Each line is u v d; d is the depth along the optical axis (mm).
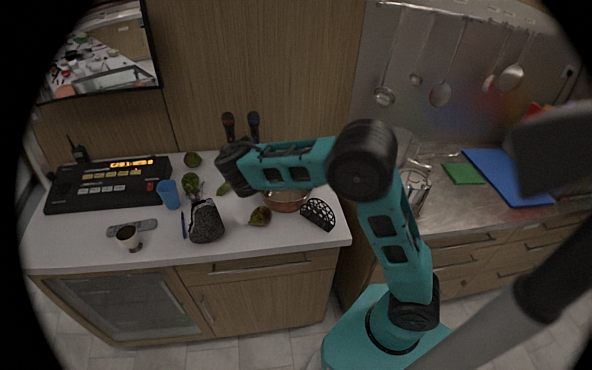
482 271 1416
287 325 1423
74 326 1397
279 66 1026
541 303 194
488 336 248
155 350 1389
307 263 936
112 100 963
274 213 975
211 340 1471
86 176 946
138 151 1146
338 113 1225
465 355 284
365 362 653
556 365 1438
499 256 1323
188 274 912
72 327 1389
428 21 993
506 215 1073
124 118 1027
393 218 407
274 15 892
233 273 961
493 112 1385
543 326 201
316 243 897
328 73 1084
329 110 1206
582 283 164
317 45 996
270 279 1042
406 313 552
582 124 117
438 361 333
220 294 1051
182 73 963
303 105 1164
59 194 887
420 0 931
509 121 1453
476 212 1070
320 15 921
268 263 960
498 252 1282
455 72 1177
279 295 1153
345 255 1484
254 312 1228
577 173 127
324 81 1105
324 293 1228
